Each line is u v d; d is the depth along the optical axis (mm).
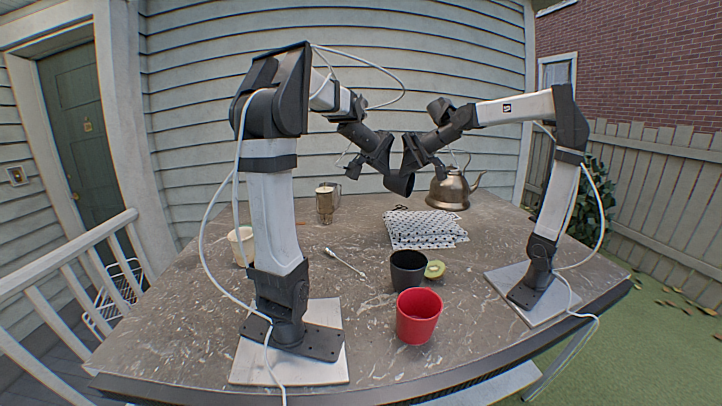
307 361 306
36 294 320
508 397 760
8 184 548
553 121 655
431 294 381
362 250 662
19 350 239
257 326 355
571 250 572
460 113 487
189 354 283
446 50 1139
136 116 839
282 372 281
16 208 587
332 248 672
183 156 1102
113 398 187
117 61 611
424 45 1115
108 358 220
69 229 920
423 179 1411
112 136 701
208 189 1204
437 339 356
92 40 686
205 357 286
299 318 309
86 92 781
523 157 1474
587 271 460
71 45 637
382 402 251
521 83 1276
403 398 255
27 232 639
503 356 298
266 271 296
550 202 370
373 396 261
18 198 602
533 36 1146
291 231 310
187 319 357
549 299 388
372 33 1059
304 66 247
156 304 373
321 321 394
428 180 1418
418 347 344
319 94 339
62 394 304
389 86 1175
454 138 548
